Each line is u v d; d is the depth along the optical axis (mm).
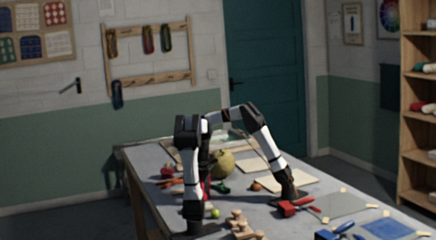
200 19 4264
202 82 4403
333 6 4591
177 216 1765
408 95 3358
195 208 1559
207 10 4271
